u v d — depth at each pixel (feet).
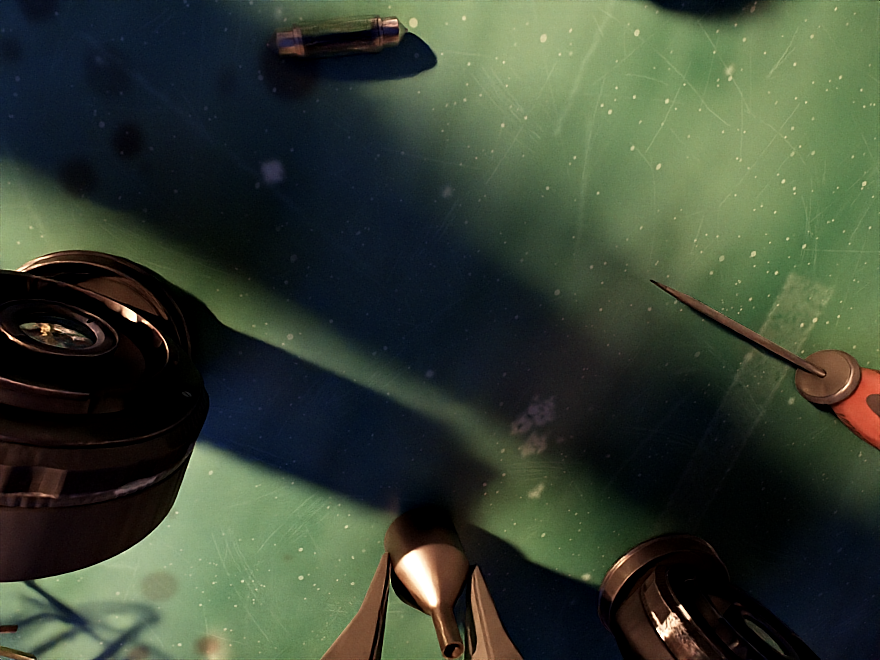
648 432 0.606
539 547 0.637
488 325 0.534
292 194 0.466
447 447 0.573
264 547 0.580
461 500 0.598
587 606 0.680
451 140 0.471
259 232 0.472
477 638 0.490
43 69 0.410
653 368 0.579
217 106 0.436
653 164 0.505
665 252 0.536
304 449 0.548
